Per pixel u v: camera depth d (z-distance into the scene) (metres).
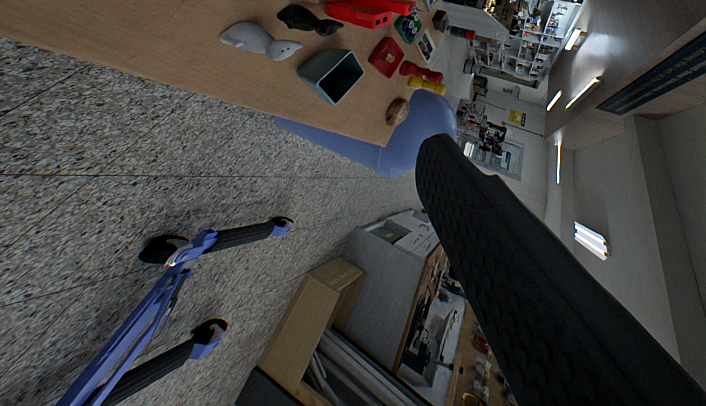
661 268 1.486
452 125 1.142
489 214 0.060
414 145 0.981
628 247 2.159
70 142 0.626
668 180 1.800
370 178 2.189
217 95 0.310
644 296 1.842
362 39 0.573
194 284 0.967
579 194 3.596
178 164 0.848
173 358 0.861
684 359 1.244
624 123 2.289
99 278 0.719
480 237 0.060
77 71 0.617
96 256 0.705
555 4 3.137
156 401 0.917
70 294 0.672
